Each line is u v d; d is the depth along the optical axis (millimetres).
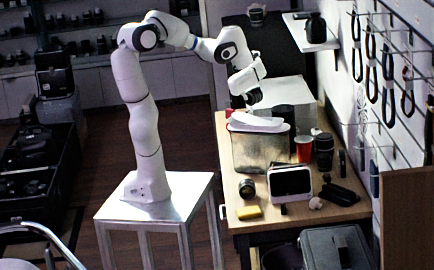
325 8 3318
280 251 3236
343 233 2575
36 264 4187
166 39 2953
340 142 3299
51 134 4845
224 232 4298
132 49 2881
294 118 3193
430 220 1176
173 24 2932
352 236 2548
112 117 6247
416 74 1885
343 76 3080
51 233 2001
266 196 2909
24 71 6170
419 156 1949
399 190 1152
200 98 6363
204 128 5795
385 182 1146
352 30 2259
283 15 3574
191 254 2973
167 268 4010
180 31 2953
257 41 3760
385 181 1145
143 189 3053
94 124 6143
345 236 2554
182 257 2960
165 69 6204
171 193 3109
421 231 1183
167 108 6299
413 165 2022
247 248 2785
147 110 2945
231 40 3106
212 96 4424
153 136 2938
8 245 4411
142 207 3031
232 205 2872
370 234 2885
